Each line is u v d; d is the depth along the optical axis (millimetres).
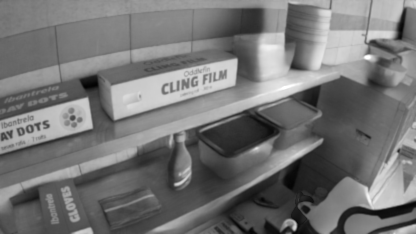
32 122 414
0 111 389
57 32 561
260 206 1357
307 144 1043
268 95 713
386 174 1382
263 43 1024
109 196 713
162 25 737
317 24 817
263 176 885
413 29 2122
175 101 612
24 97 442
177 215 703
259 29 979
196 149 980
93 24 613
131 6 655
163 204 735
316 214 698
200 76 630
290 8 851
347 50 1528
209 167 895
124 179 811
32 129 418
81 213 583
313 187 1455
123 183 794
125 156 843
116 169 836
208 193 788
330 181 1349
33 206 648
